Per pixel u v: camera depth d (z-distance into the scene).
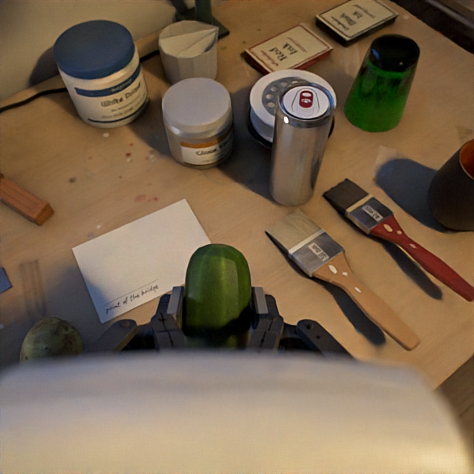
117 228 0.509
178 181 0.543
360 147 0.565
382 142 0.568
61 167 0.557
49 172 0.554
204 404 0.050
